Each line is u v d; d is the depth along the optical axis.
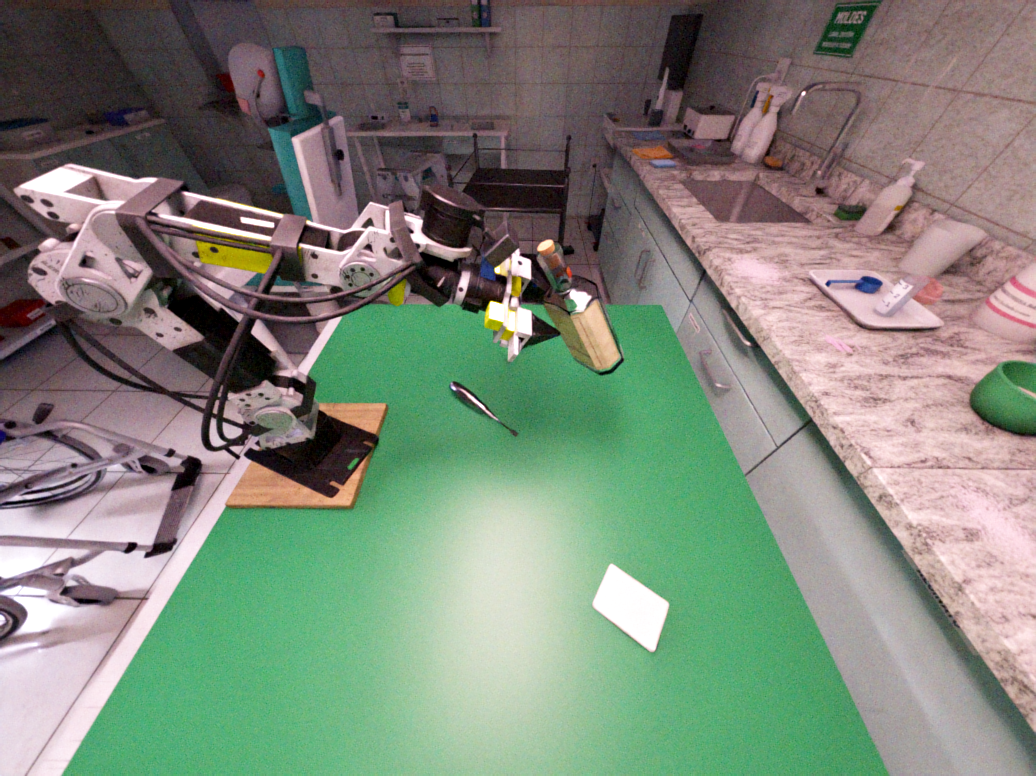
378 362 0.787
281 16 2.239
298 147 1.166
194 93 2.554
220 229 0.303
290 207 3.191
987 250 0.740
